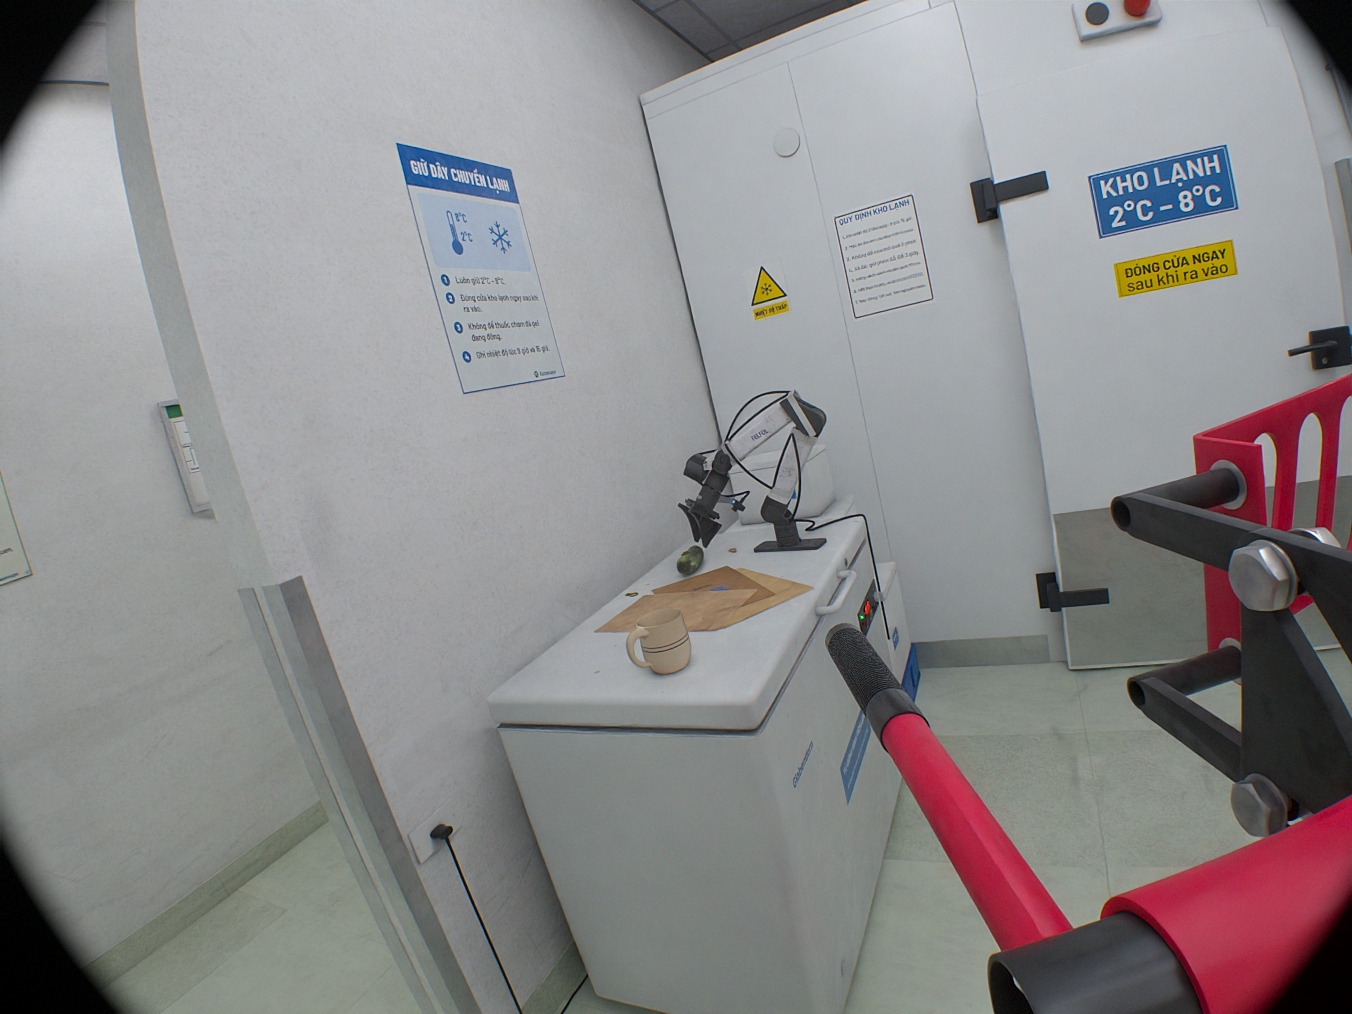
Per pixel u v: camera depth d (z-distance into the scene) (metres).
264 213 1.143
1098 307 2.055
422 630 1.352
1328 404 0.618
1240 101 1.729
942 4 2.073
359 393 1.293
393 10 1.471
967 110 2.137
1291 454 0.604
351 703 1.182
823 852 1.283
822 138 2.348
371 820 1.164
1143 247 1.956
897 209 2.311
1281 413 0.593
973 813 0.341
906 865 1.703
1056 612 2.442
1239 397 1.946
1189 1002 0.191
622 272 2.299
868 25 2.182
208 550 2.334
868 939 1.501
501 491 1.617
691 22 2.994
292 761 2.494
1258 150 1.746
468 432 1.546
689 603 1.570
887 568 2.494
